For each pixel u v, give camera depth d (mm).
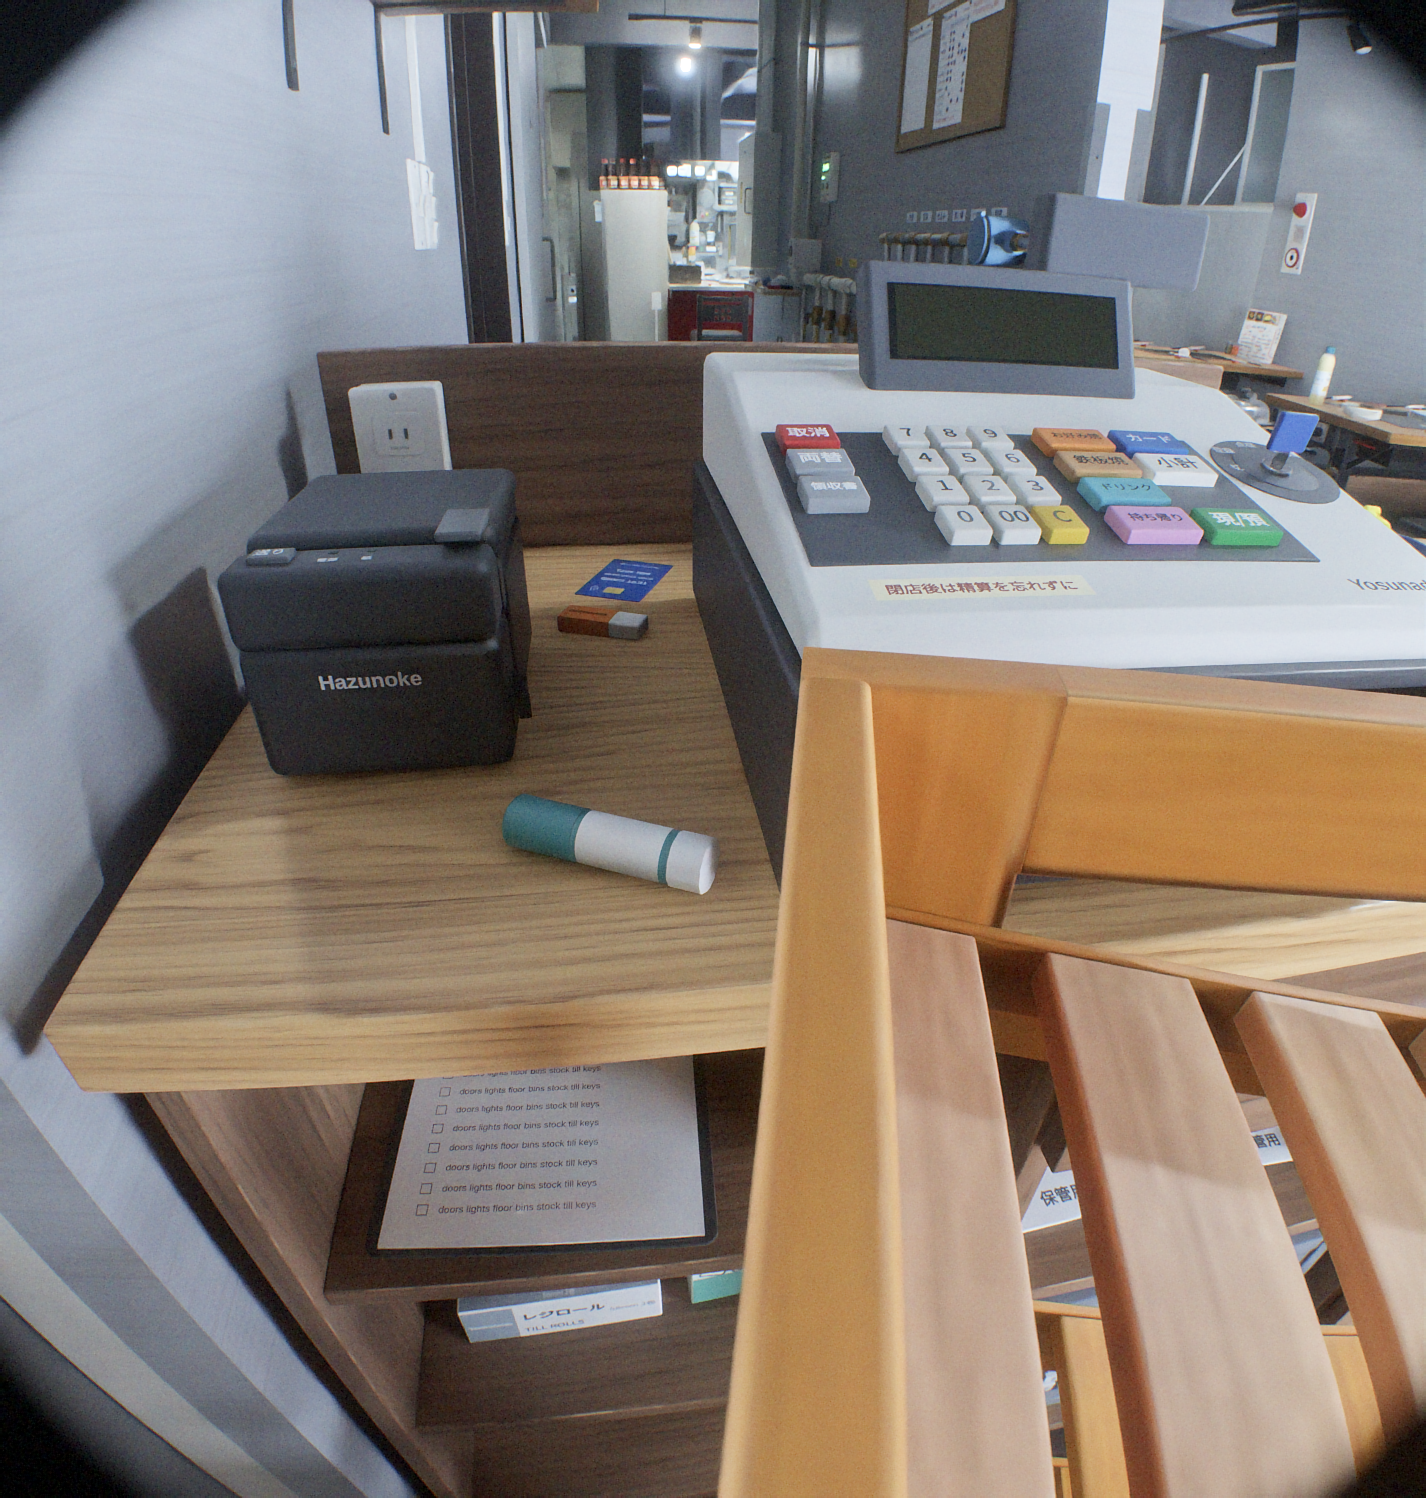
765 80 4010
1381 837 191
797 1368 70
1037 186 1709
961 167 2062
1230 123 5005
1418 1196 163
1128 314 474
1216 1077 186
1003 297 461
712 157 5594
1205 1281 143
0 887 305
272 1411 484
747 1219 533
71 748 361
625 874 363
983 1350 128
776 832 348
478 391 668
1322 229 4288
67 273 349
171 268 452
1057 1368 309
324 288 740
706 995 317
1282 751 182
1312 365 4535
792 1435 65
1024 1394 123
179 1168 419
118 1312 397
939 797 199
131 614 417
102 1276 375
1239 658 328
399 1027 303
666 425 705
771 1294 76
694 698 511
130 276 407
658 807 414
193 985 306
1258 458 435
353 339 835
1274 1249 150
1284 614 326
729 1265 517
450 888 359
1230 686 187
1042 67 1617
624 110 5480
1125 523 352
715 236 8343
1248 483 411
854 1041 102
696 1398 648
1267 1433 119
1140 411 472
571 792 423
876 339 455
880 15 2496
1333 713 178
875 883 128
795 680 306
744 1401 68
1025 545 345
